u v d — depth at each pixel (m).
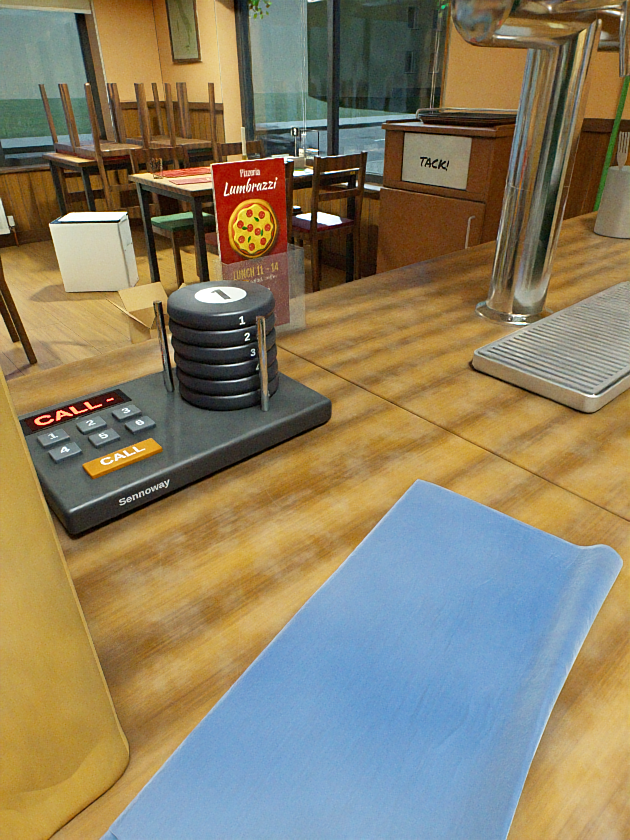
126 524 0.432
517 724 0.286
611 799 0.265
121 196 5.274
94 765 0.255
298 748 0.284
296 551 0.406
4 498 0.178
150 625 0.352
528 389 0.607
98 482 0.428
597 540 0.414
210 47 4.436
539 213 0.704
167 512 0.444
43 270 4.199
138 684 0.317
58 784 0.244
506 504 0.449
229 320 0.476
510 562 0.392
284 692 0.309
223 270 0.679
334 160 3.096
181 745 0.285
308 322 0.789
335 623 0.348
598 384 0.574
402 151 2.753
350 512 0.442
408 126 2.652
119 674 0.323
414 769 0.275
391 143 2.784
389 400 0.598
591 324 0.714
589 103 2.544
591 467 0.491
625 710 0.302
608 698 0.308
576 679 0.318
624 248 1.118
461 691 0.310
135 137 4.698
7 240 4.778
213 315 0.473
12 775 0.223
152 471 0.440
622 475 0.481
